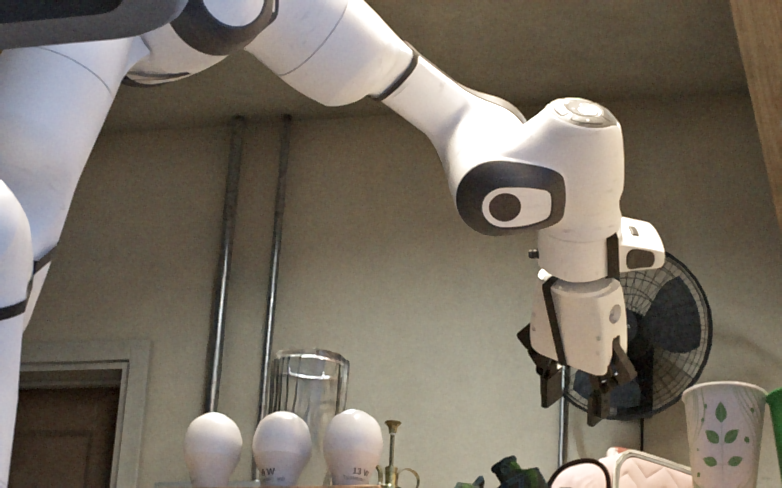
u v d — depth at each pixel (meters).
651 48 5.250
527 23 5.174
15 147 1.787
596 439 5.190
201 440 2.022
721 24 5.109
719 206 5.344
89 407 5.727
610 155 2.092
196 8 1.842
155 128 5.868
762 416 1.871
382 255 5.543
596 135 2.077
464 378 5.347
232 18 1.854
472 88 5.522
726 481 1.834
